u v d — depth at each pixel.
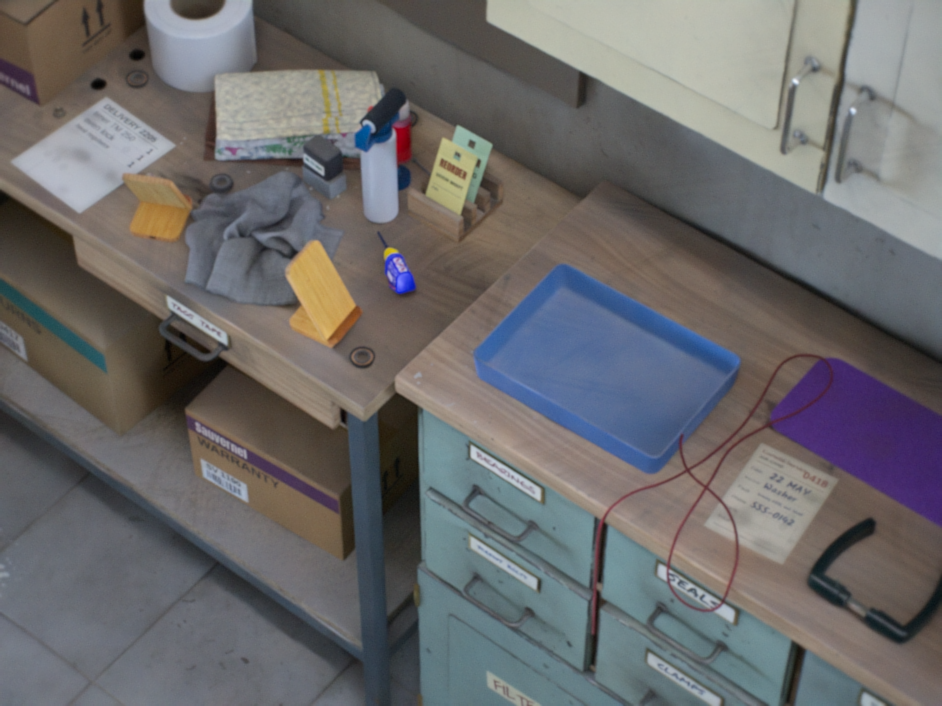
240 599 3.694
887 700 2.551
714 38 2.283
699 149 2.887
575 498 2.701
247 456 3.437
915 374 2.804
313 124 3.128
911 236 2.277
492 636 3.096
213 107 3.186
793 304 2.882
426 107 3.224
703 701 2.826
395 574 3.461
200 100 3.223
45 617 3.673
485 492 2.860
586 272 2.919
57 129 3.184
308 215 3.018
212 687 3.584
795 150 2.311
